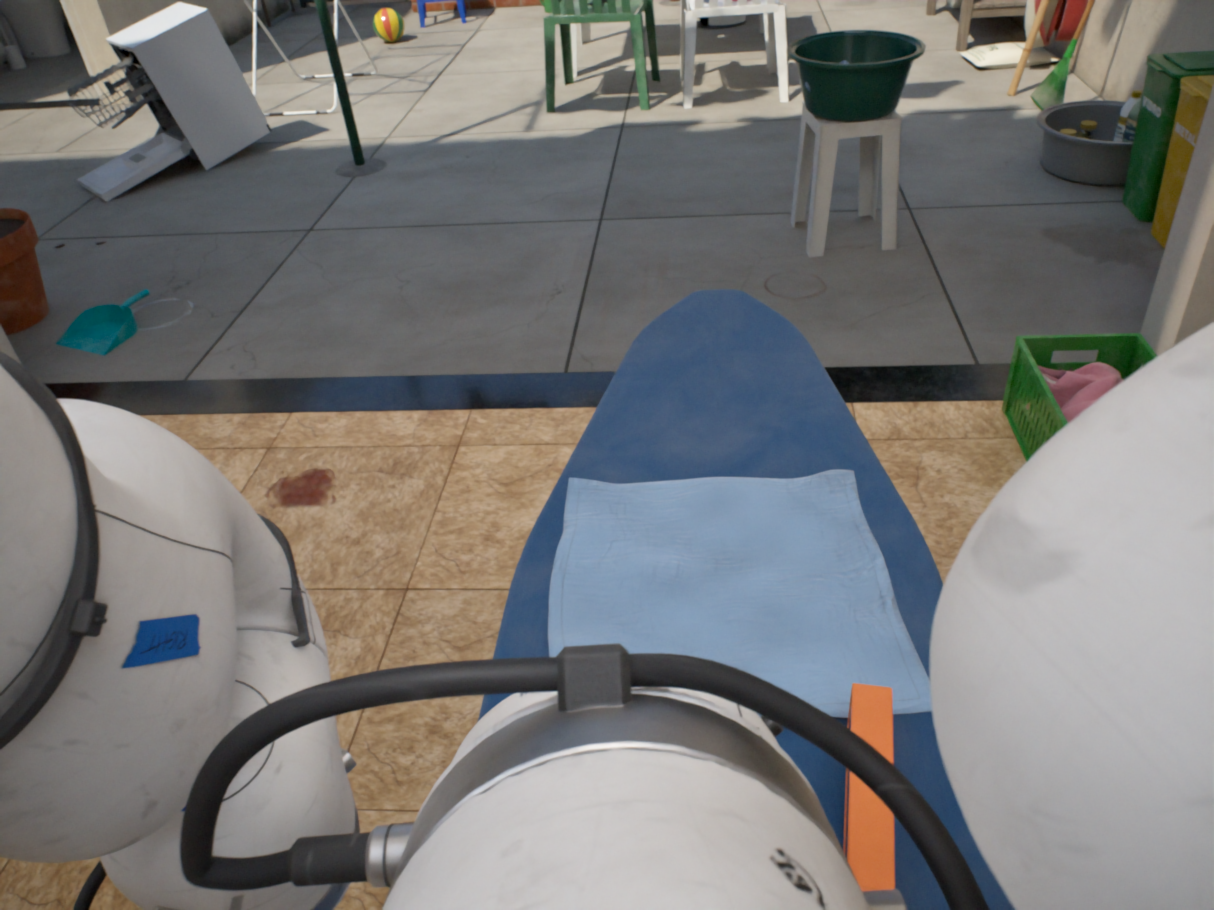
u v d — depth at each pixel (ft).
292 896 1.033
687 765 0.426
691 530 2.722
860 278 10.134
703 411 3.218
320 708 0.482
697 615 2.451
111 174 14.202
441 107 16.373
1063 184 11.846
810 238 10.536
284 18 23.584
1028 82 15.343
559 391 8.691
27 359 9.879
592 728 0.461
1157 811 0.203
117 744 0.697
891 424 7.939
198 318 10.392
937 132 13.697
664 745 0.444
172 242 12.213
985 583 0.265
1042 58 15.941
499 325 9.808
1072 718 0.222
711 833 0.363
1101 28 14.486
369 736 5.698
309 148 15.004
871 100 9.600
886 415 8.050
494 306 10.163
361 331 9.899
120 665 0.681
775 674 2.269
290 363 9.448
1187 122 9.558
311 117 16.399
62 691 0.643
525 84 17.213
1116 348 7.560
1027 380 7.415
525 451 7.968
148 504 0.795
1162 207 10.204
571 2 14.784
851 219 11.400
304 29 22.363
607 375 8.862
